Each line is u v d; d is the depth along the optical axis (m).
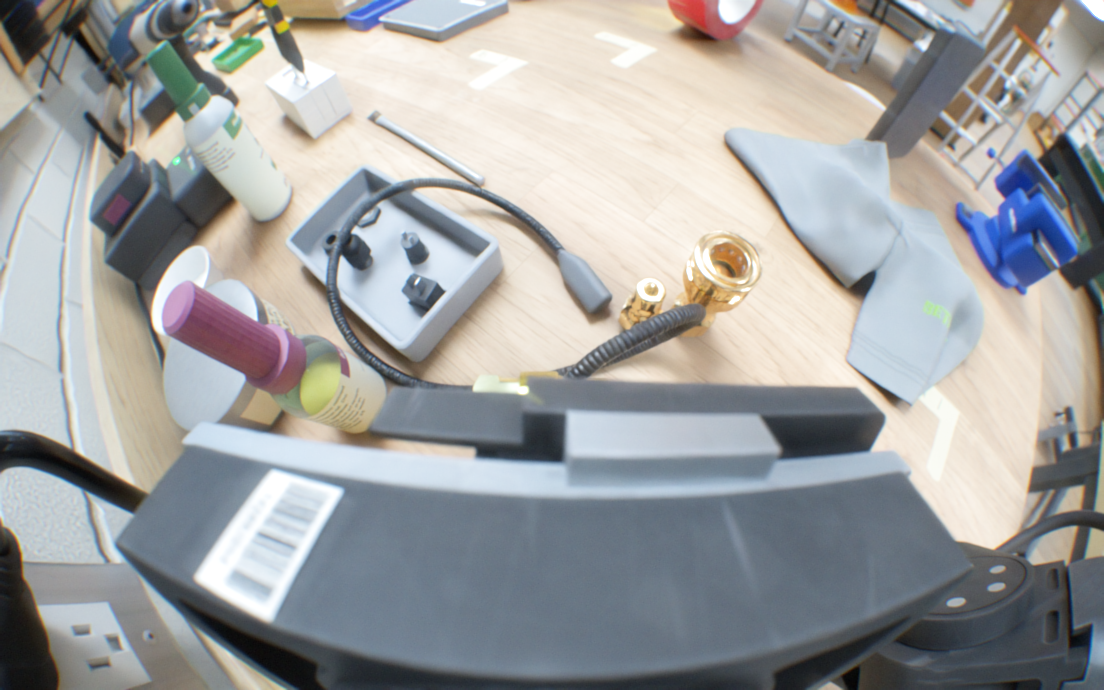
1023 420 0.186
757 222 0.229
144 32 0.112
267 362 0.105
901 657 0.052
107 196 0.129
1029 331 0.215
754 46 0.319
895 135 0.229
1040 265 0.164
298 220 0.227
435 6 0.319
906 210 0.241
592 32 0.309
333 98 0.243
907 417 0.189
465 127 0.254
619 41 0.303
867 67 1.961
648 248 0.220
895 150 0.253
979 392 0.194
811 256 0.223
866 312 0.205
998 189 0.218
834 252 0.206
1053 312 1.307
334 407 0.140
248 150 0.174
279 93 0.223
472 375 0.194
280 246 0.220
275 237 0.223
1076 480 0.247
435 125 0.255
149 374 0.168
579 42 0.300
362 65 0.297
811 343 0.203
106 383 0.116
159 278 0.205
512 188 0.233
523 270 0.213
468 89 0.271
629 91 0.271
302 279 0.211
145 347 0.180
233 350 0.090
